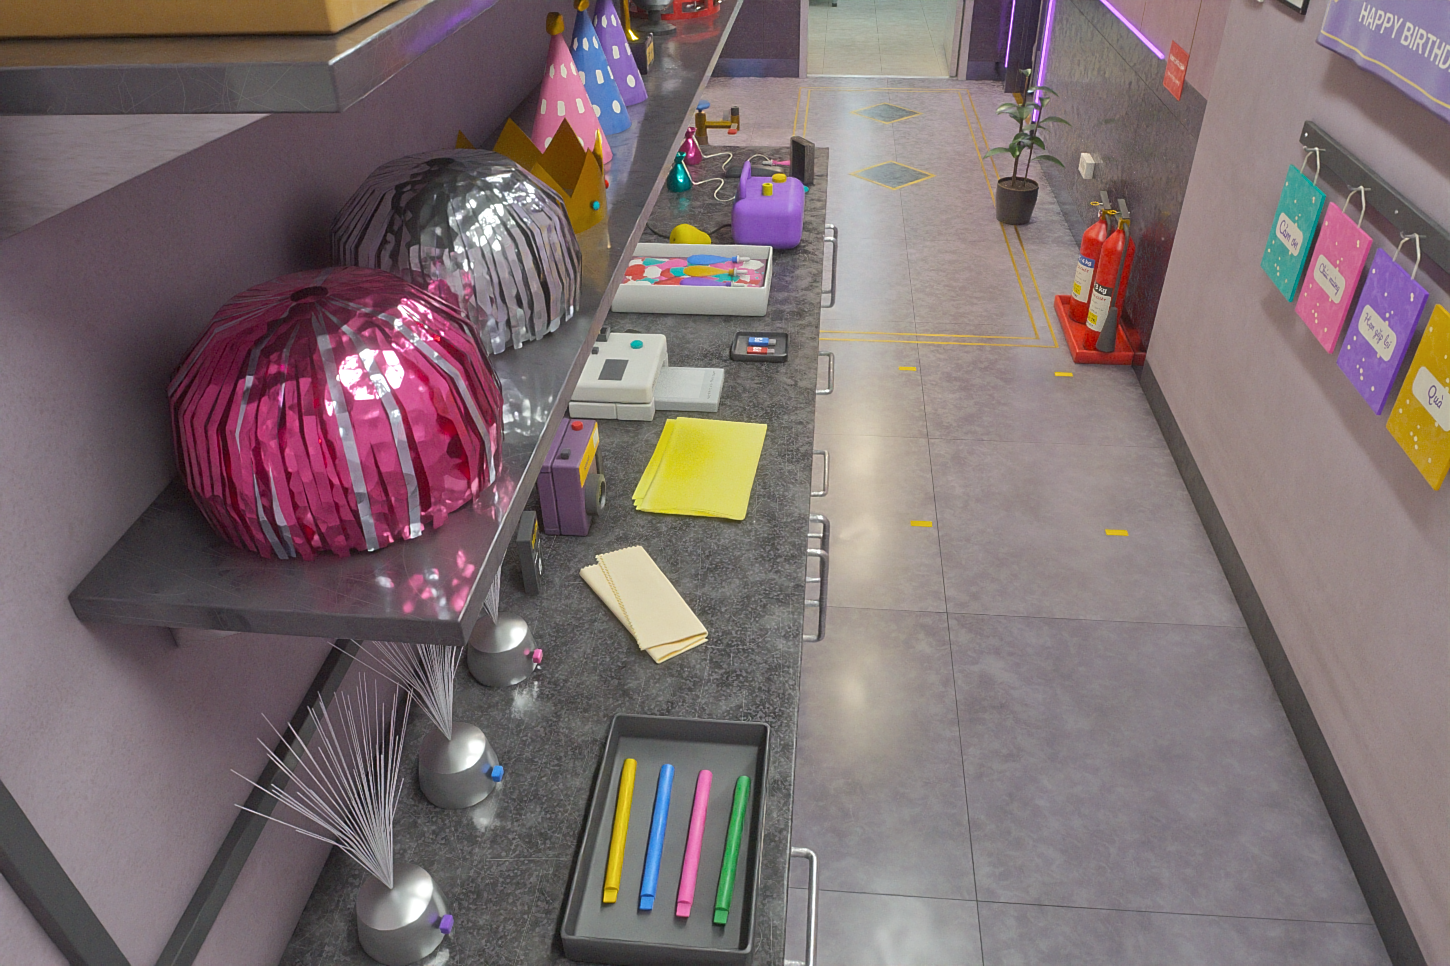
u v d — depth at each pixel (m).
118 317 0.667
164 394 0.720
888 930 1.874
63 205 0.542
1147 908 1.897
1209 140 2.886
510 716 1.142
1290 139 2.363
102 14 0.464
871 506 2.926
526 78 1.537
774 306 1.967
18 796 0.595
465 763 1.025
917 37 7.673
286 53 0.433
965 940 1.855
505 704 1.157
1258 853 1.985
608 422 1.638
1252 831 2.027
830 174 5.200
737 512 1.423
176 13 0.460
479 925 0.937
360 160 1.007
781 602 1.288
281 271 0.870
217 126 0.508
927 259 4.321
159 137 0.514
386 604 0.619
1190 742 2.214
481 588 0.643
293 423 0.604
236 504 0.631
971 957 1.828
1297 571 2.251
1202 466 2.853
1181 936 1.849
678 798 1.045
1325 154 2.156
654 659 1.203
